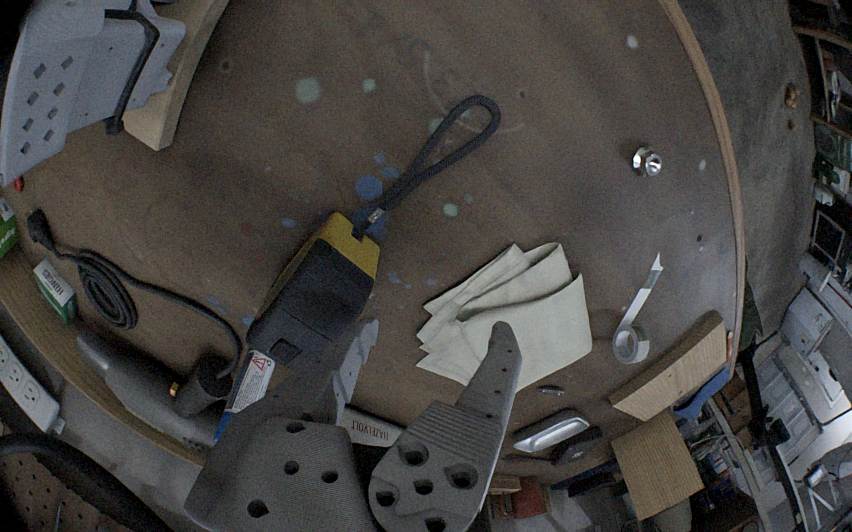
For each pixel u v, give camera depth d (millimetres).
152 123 92
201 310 181
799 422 1948
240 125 118
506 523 543
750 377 1358
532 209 161
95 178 108
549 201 158
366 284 135
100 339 176
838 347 1220
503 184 151
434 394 269
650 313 229
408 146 136
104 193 117
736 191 156
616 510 927
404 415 293
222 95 106
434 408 59
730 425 1540
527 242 174
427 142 133
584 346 208
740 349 1508
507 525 540
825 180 809
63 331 152
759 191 1114
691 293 221
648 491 346
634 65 109
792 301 2145
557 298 175
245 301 186
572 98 123
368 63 110
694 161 142
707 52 688
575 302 182
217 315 192
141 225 139
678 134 132
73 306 163
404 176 143
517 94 123
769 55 561
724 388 1790
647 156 134
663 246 183
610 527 794
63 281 147
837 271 1037
